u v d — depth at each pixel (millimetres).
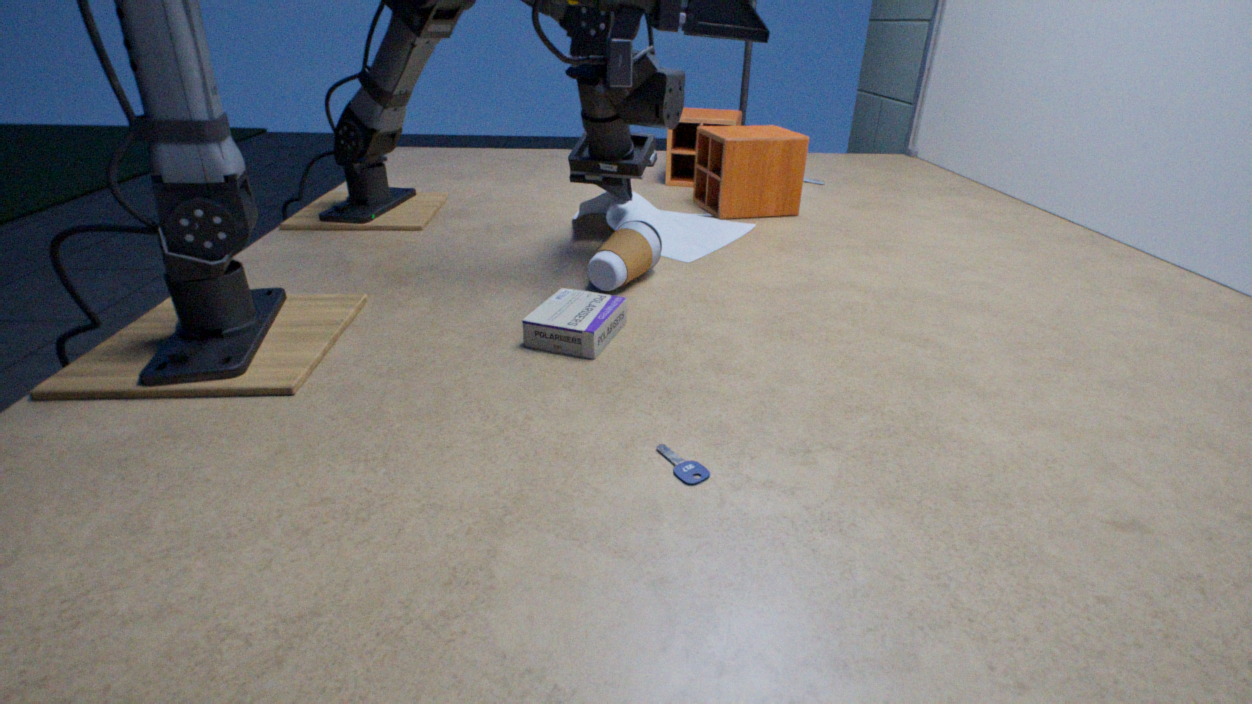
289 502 418
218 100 536
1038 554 396
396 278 776
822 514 423
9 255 3217
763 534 404
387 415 511
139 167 4863
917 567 383
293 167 5203
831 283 805
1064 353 647
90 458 452
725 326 681
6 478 430
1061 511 432
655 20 594
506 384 560
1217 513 435
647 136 840
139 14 466
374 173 980
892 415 534
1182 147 897
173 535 389
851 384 578
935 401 556
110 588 352
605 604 352
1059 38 1127
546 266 829
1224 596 371
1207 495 452
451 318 678
